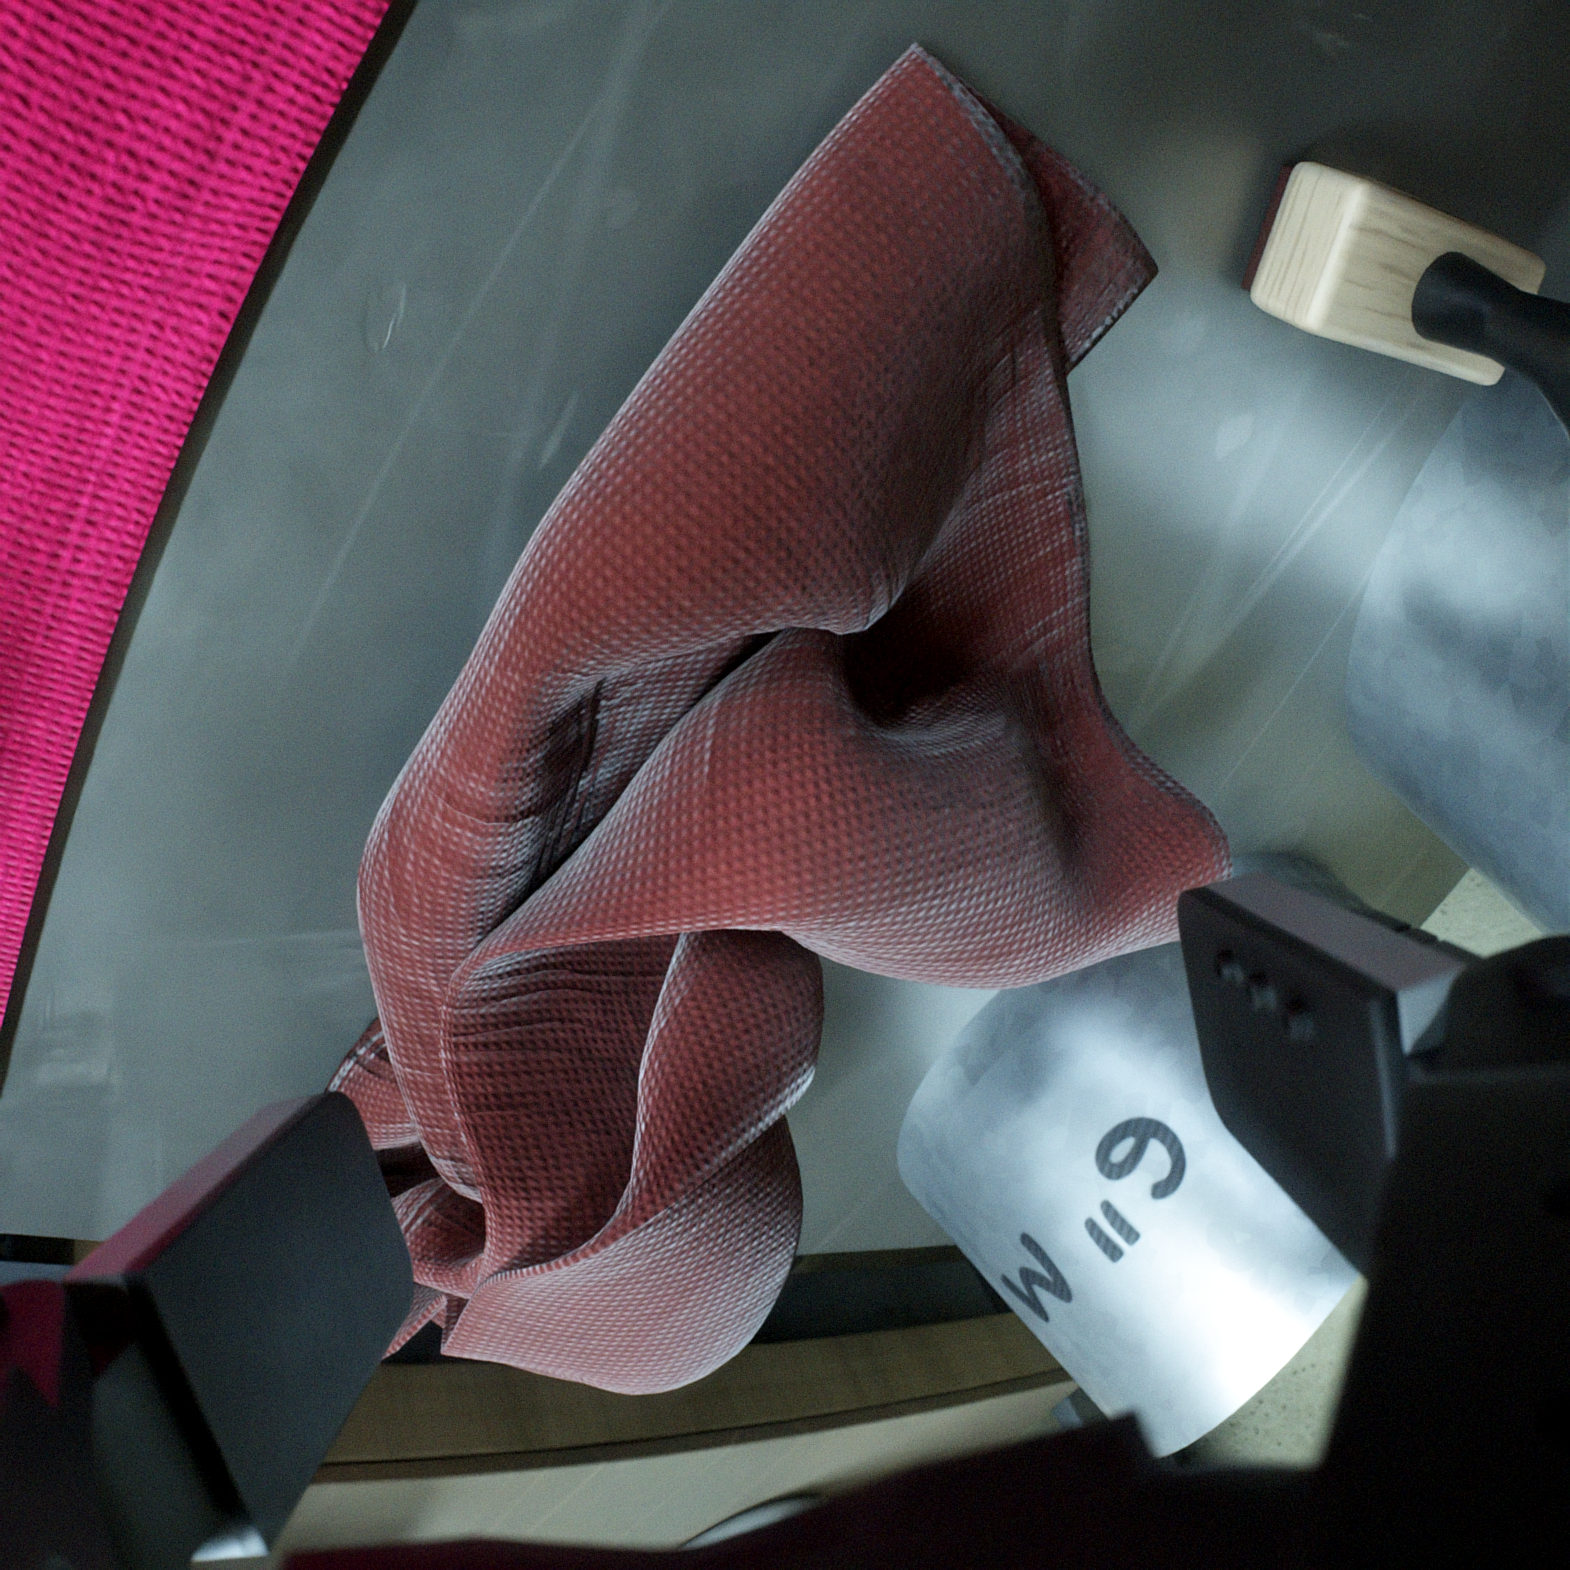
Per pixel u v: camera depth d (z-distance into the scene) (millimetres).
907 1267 440
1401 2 155
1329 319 164
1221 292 178
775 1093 176
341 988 197
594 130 130
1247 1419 412
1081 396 181
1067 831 188
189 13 101
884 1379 351
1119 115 152
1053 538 193
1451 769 231
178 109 106
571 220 136
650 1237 167
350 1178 94
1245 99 157
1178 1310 237
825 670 159
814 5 129
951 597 190
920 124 134
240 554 145
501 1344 182
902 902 155
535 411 149
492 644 144
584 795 178
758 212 144
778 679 158
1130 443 190
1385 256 160
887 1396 346
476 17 116
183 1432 62
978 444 168
